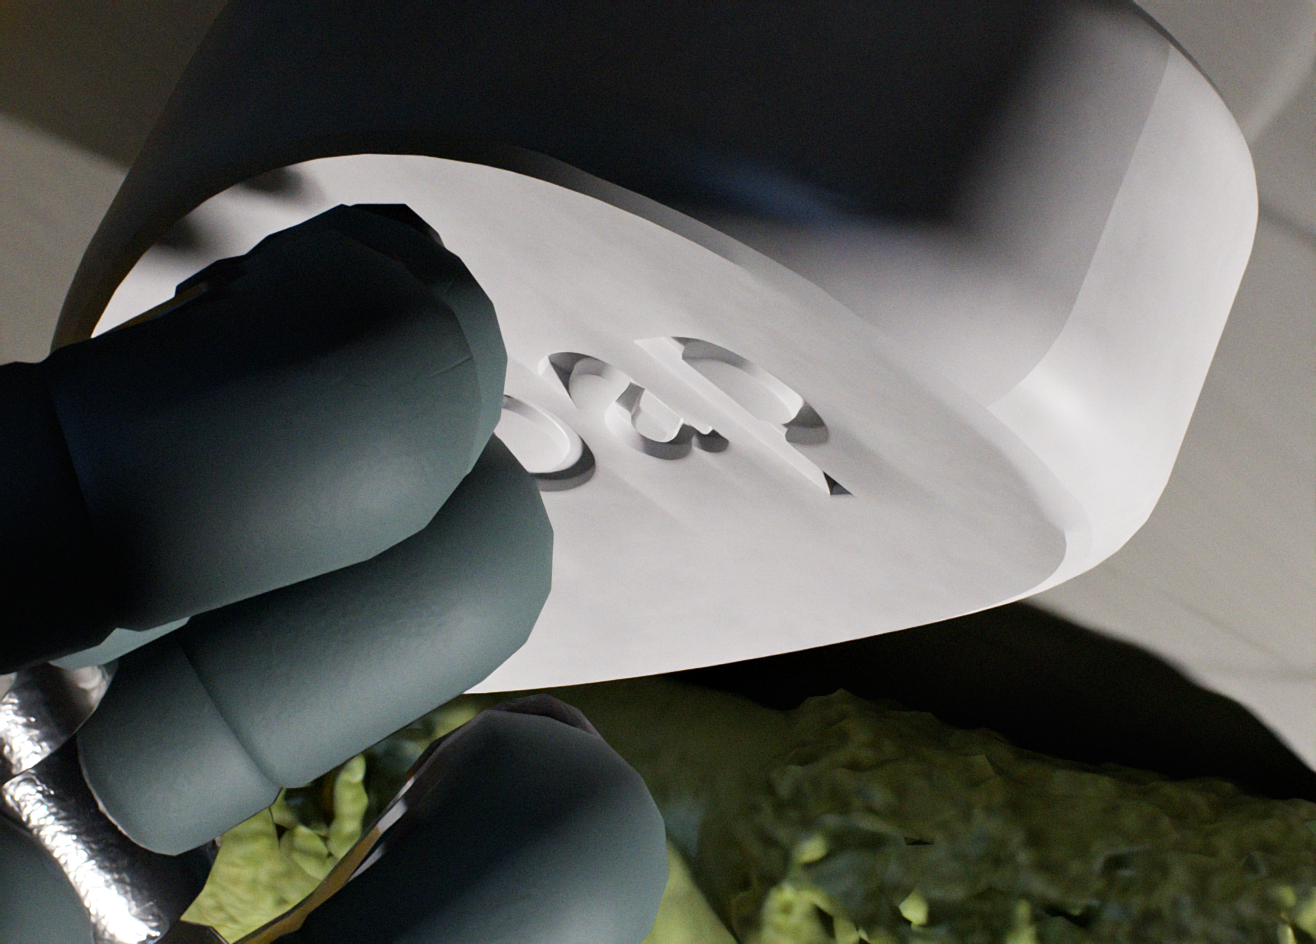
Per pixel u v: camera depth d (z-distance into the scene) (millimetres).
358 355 143
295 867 294
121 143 260
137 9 242
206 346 142
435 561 181
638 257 185
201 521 142
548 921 187
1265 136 204
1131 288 176
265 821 293
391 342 144
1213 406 231
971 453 182
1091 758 284
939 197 172
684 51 179
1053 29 178
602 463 214
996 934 265
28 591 141
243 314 144
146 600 144
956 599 208
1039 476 179
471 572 182
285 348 143
